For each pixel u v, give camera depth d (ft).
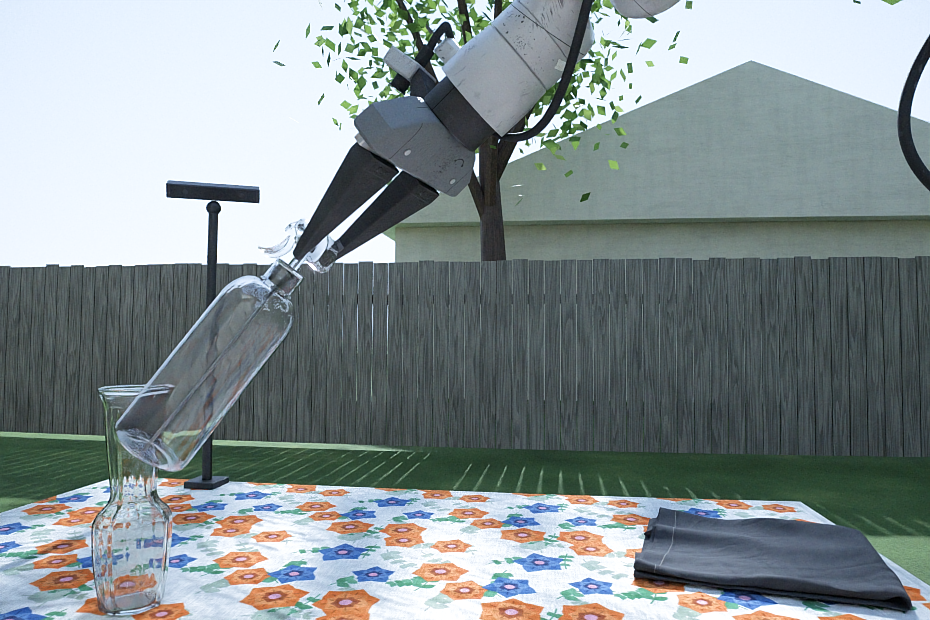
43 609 2.042
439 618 2.037
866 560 2.467
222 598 2.171
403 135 1.545
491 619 2.032
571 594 2.236
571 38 1.539
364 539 2.845
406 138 1.560
